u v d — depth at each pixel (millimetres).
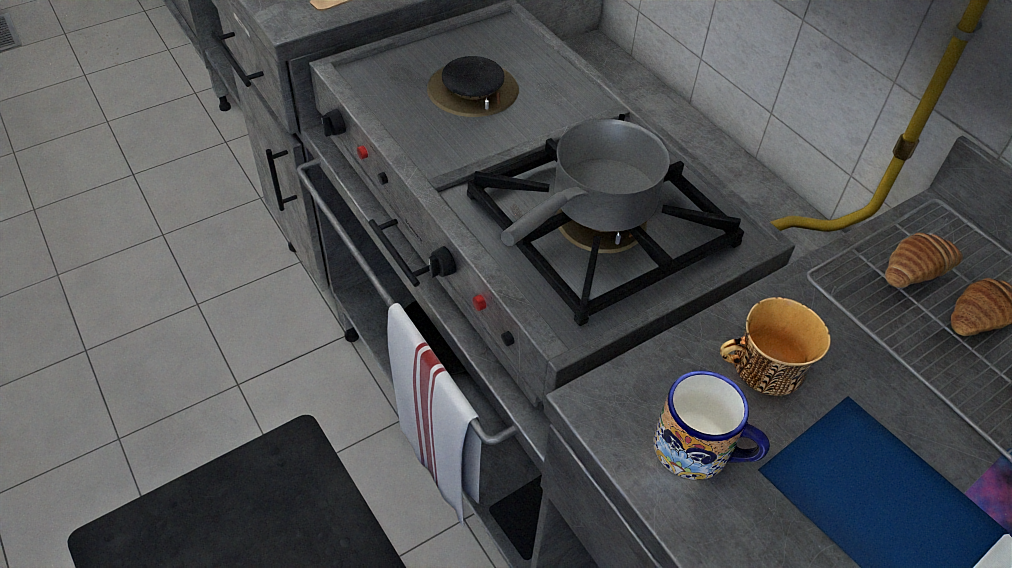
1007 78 1123
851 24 1309
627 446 962
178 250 2327
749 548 886
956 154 1212
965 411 1010
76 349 2095
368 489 1881
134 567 1732
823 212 1528
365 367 2097
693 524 902
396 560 1773
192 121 2694
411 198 1282
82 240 2338
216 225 2396
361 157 1386
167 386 2036
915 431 988
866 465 948
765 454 891
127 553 1751
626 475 937
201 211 2430
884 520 903
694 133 1651
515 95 1446
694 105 1722
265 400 2022
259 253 2332
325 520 1820
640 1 1735
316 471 1896
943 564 870
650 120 1402
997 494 933
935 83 1173
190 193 2477
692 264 1208
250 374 2069
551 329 1106
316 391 2045
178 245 2340
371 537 1800
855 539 889
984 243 1202
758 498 925
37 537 1771
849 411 999
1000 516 915
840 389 1024
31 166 2529
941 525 900
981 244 1200
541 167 1331
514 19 1608
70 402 1994
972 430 992
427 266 1319
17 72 2836
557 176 1178
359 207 1480
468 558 1786
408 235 1364
